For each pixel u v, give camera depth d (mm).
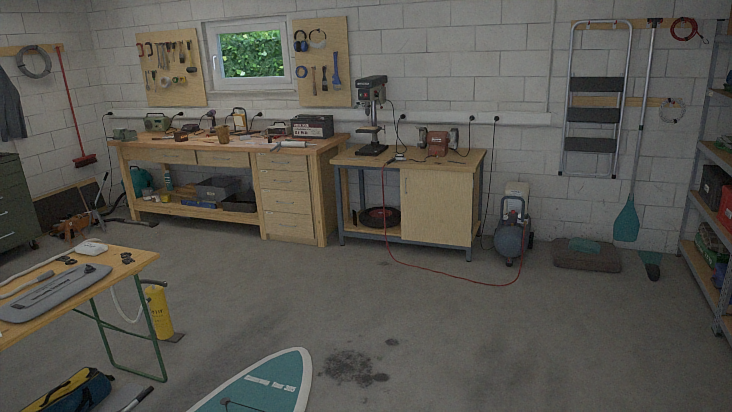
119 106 5276
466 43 3694
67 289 1948
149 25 4741
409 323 2964
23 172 4088
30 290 1955
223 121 4811
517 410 2227
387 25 3871
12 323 1766
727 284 2547
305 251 4040
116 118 5357
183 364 2666
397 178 4318
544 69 3551
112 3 4820
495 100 3764
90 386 2316
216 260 3947
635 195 3617
